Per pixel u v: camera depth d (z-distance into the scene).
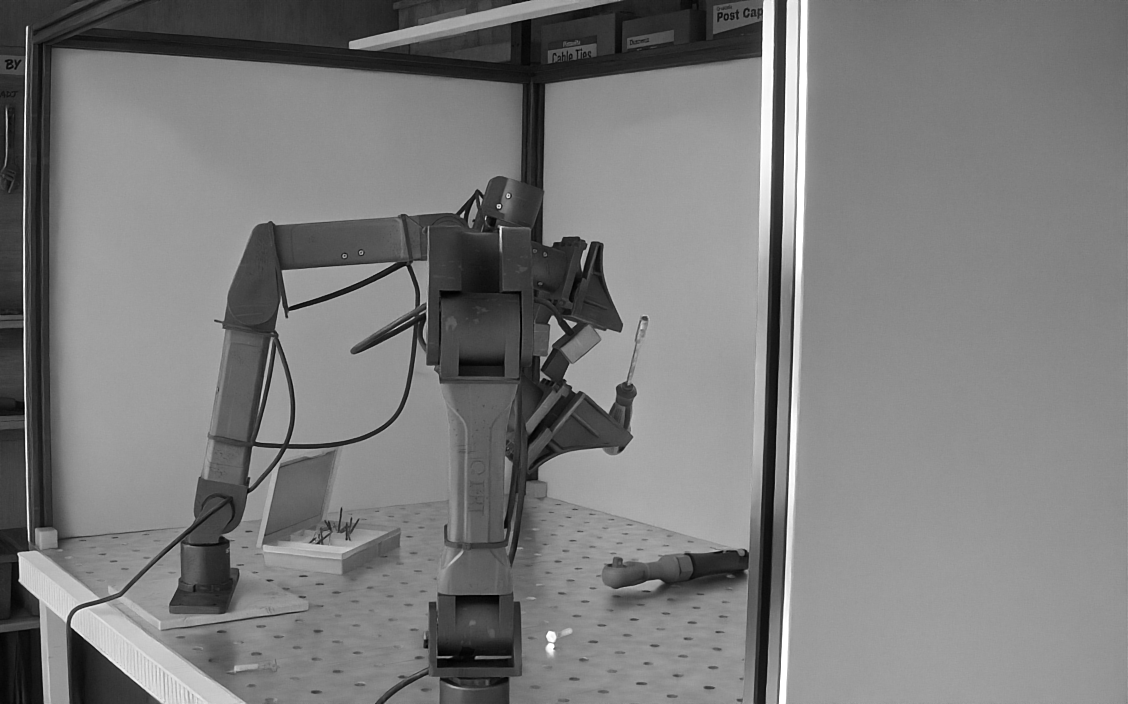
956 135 0.818
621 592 1.875
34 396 2.034
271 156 2.261
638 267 2.324
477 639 1.231
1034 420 0.883
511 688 1.463
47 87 2.011
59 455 2.092
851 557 0.790
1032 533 0.891
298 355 2.315
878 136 0.778
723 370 2.163
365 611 1.752
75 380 2.099
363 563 2.002
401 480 2.445
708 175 2.177
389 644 1.612
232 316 1.716
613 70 2.314
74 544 2.068
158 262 2.163
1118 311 0.932
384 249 1.747
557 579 1.941
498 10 1.954
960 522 0.846
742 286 2.122
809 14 0.741
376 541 2.040
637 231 2.324
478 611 1.233
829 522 0.777
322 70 2.301
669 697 1.452
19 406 3.249
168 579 1.834
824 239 0.758
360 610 1.756
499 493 1.214
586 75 2.377
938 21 0.802
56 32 1.887
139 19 3.430
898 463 0.807
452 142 2.456
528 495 2.555
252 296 1.706
